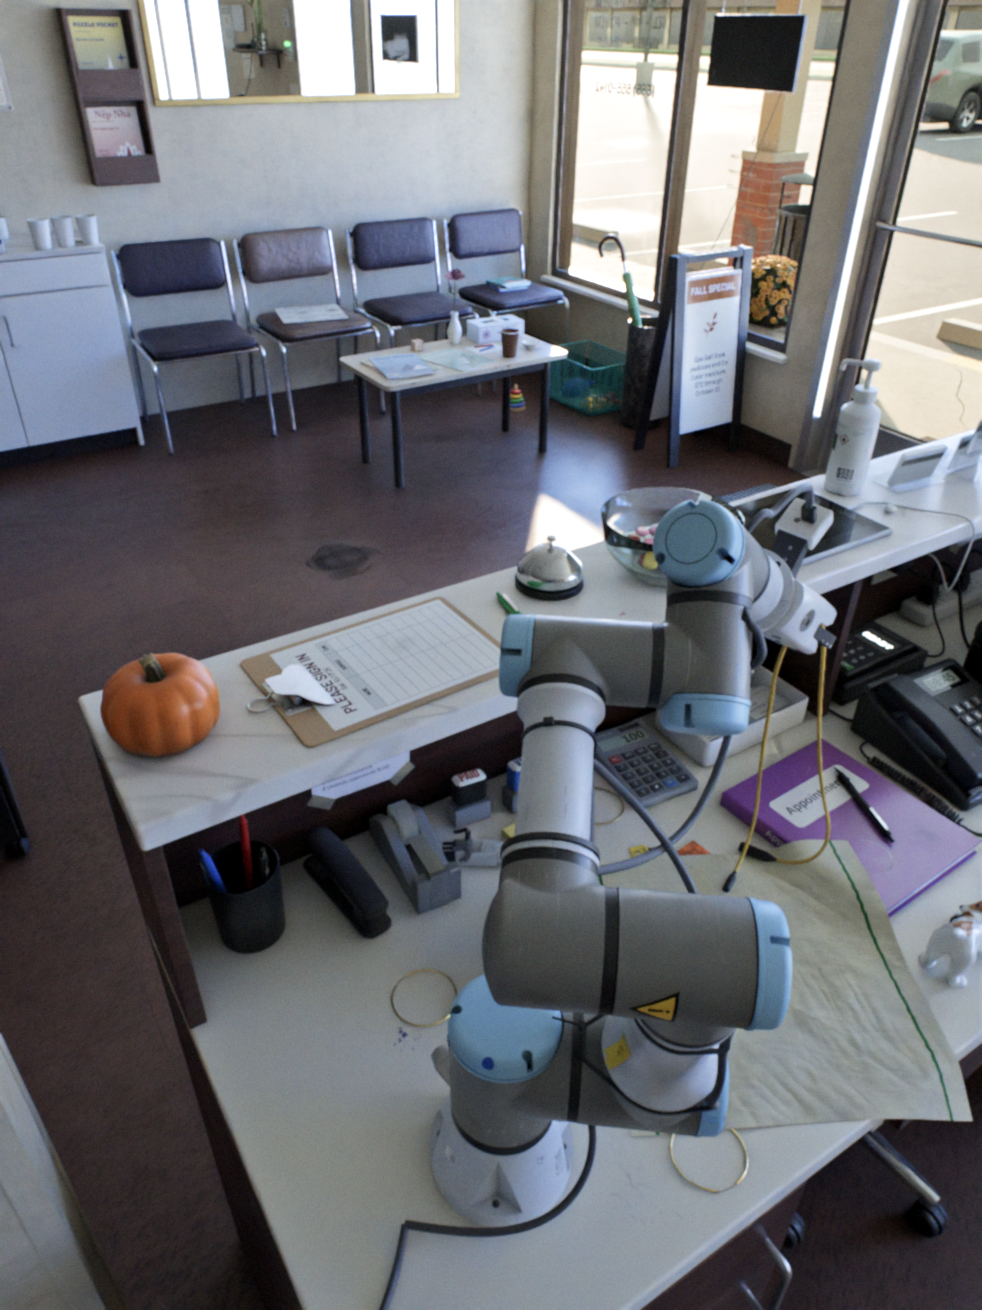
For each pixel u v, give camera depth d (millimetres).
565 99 4701
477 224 4874
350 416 4602
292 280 4648
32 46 3666
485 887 1111
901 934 1061
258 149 4278
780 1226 890
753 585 704
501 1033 720
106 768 863
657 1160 846
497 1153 767
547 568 1087
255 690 944
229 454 4182
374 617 1056
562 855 572
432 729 913
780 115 5645
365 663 980
